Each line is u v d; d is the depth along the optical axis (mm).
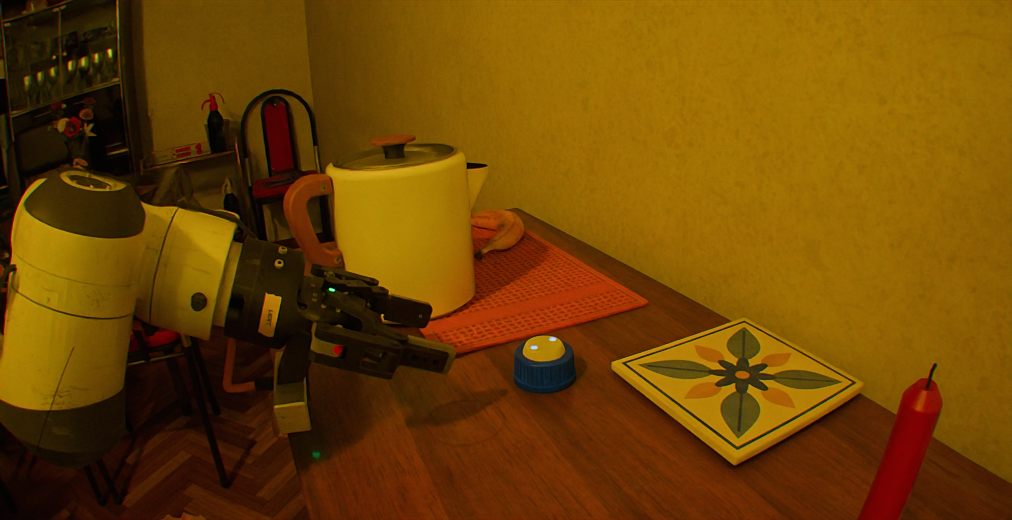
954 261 358
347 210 602
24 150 2257
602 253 806
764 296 578
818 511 331
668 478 389
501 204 1157
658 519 353
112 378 308
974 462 323
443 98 1344
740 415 427
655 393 469
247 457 1752
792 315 544
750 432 406
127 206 310
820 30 440
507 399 500
